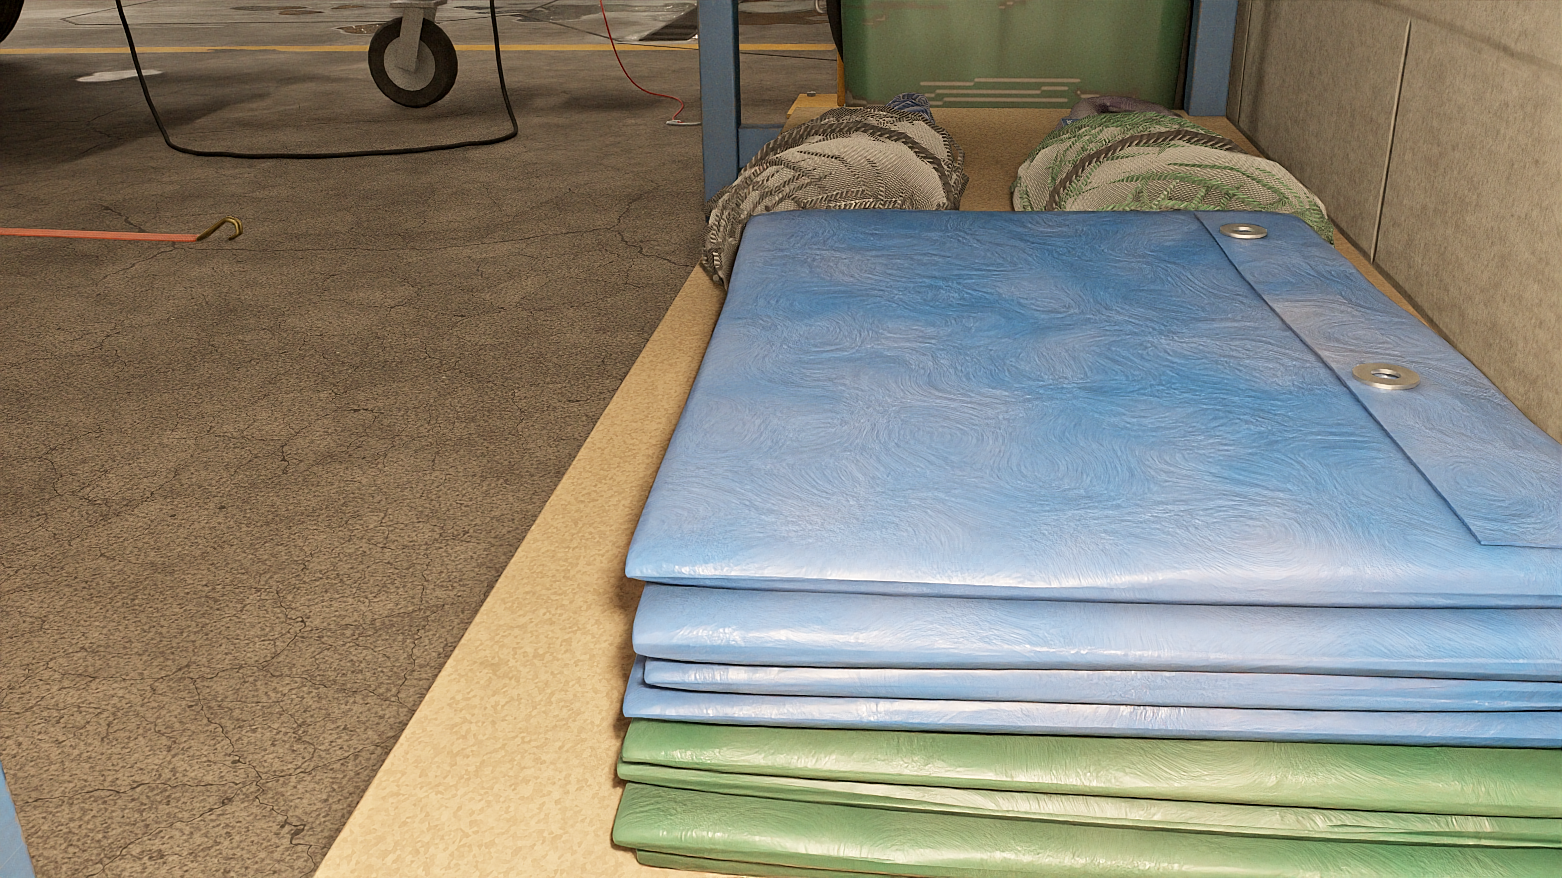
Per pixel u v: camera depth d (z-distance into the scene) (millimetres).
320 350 1554
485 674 521
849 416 443
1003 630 354
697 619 359
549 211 2140
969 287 569
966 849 387
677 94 3154
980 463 410
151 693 917
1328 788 367
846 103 1784
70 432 1342
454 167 2456
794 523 377
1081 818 387
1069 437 426
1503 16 862
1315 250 627
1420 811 369
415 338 1587
